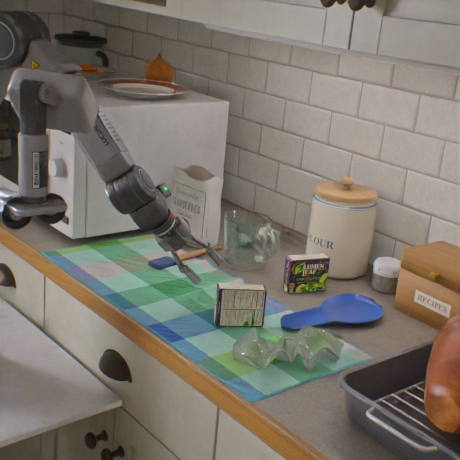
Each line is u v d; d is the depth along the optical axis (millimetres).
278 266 1665
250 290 1343
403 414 1094
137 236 1766
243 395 1151
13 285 1776
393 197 1649
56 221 952
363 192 1609
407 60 1252
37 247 1651
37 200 912
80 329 1555
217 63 2043
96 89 1820
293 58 1822
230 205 2062
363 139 1691
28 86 871
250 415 1126
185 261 1643
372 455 1043
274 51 1869
